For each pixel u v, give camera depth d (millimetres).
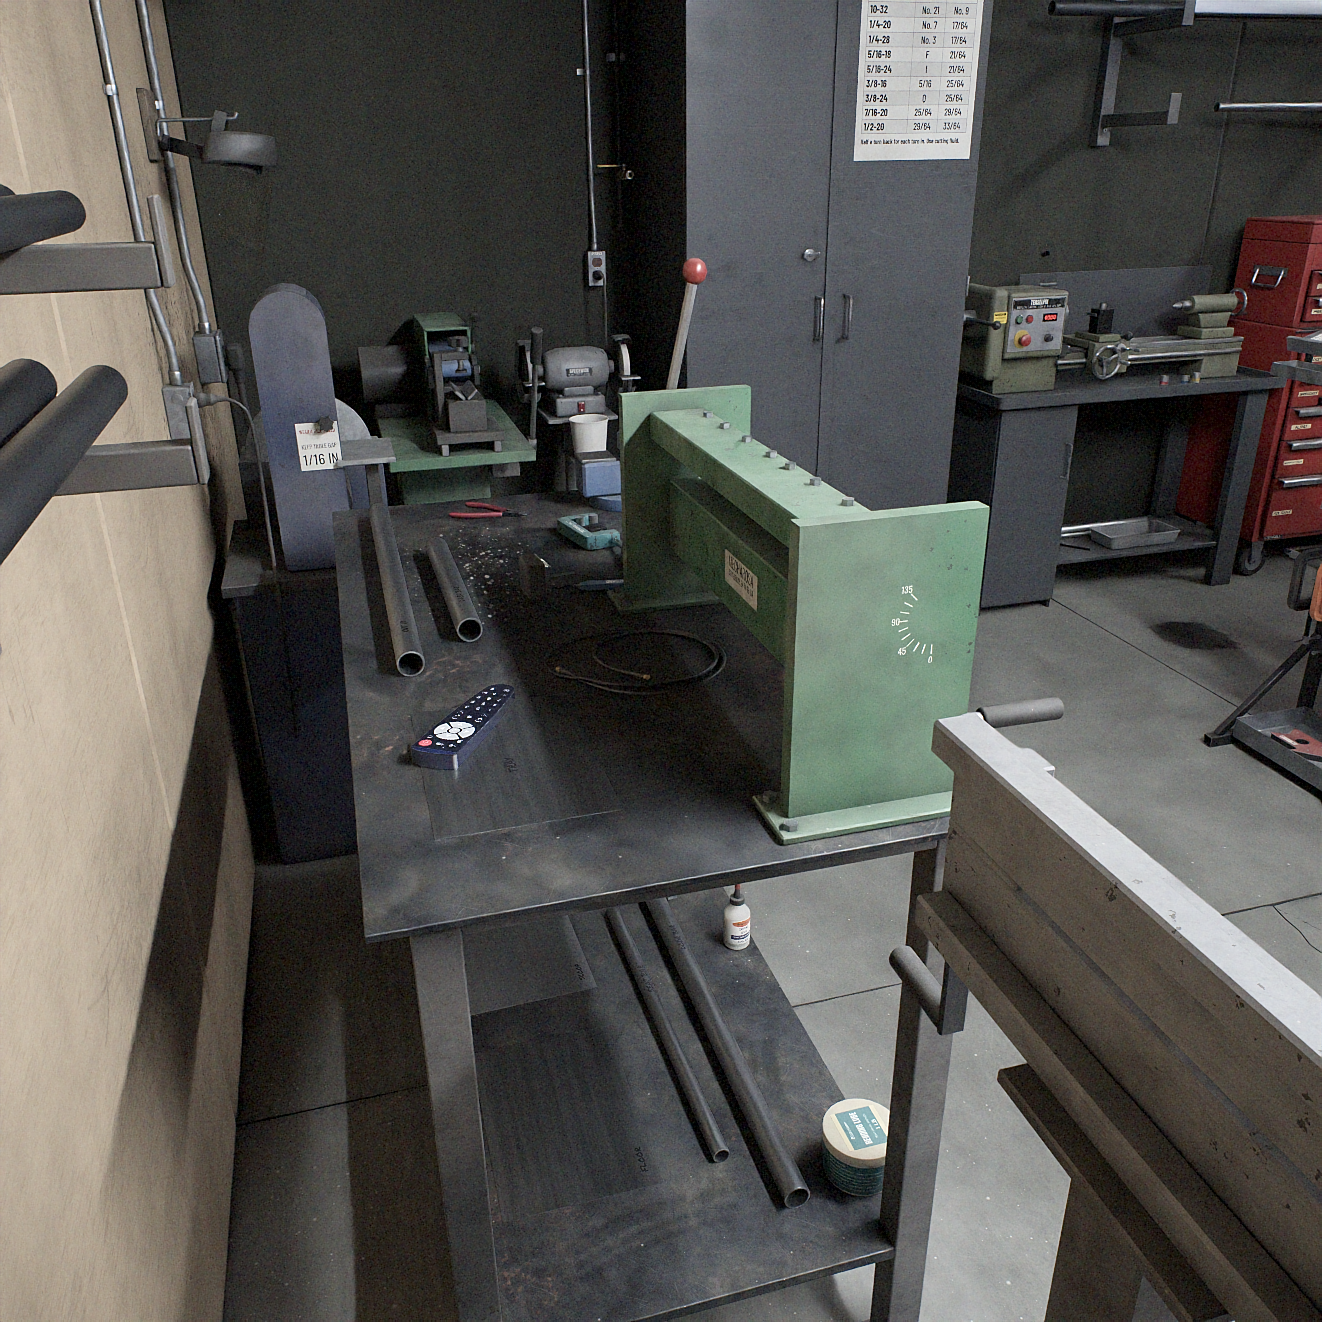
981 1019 2196
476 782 1280
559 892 1088
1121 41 3848
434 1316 1650
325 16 3236
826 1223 1529
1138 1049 726
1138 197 4145
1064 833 728
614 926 2099
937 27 3139
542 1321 1407
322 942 2446
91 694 1348
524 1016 1908
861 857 1209
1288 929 2434
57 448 698
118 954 1317
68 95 1672
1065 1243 784
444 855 1149
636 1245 1503
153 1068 1416
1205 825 2813
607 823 1199
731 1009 1916
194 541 2385
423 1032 1141
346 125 3358
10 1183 892
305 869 2699
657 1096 1741
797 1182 1546
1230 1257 630
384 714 1444
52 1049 1036
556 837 1176
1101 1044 765
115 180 1985
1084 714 3376
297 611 2478
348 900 2583
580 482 2265
